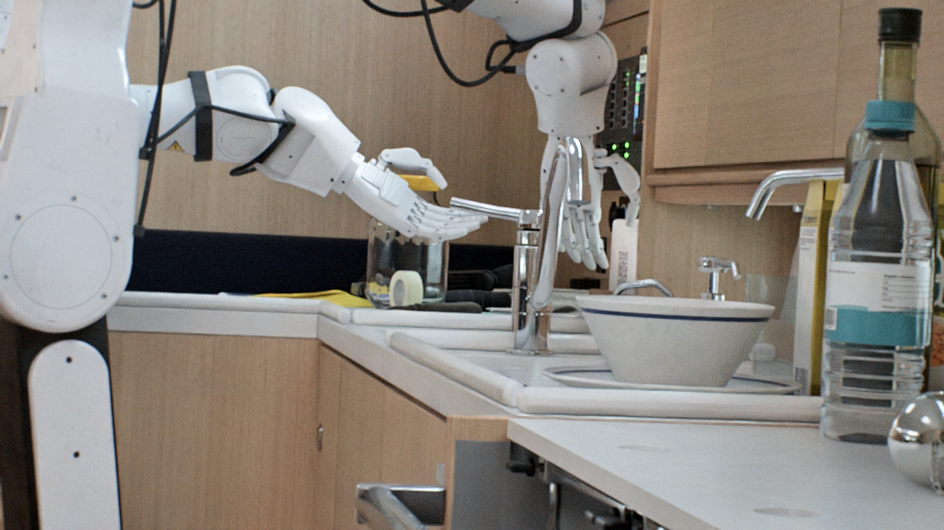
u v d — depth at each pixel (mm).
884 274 1317
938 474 1099
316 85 3856
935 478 1101
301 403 2645
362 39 3870
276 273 3779
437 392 1735
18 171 2149
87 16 2227
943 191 1565
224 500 2631
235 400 2630
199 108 2463
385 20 3877
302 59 3850
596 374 1664
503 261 3864
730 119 2682
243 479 2634
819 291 1622
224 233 3788
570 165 1877
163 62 2199
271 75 3840
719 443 1292
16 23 2265
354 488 2246
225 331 2633
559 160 1934
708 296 2077
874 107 1337
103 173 2194
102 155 2192
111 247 2201
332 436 2464
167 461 2616
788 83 2464
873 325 1319
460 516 1387
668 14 3000
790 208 3084
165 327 2618
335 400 2450
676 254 3053
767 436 1352
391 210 2555
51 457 2213
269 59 3839
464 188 3914
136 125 2210
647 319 1535
